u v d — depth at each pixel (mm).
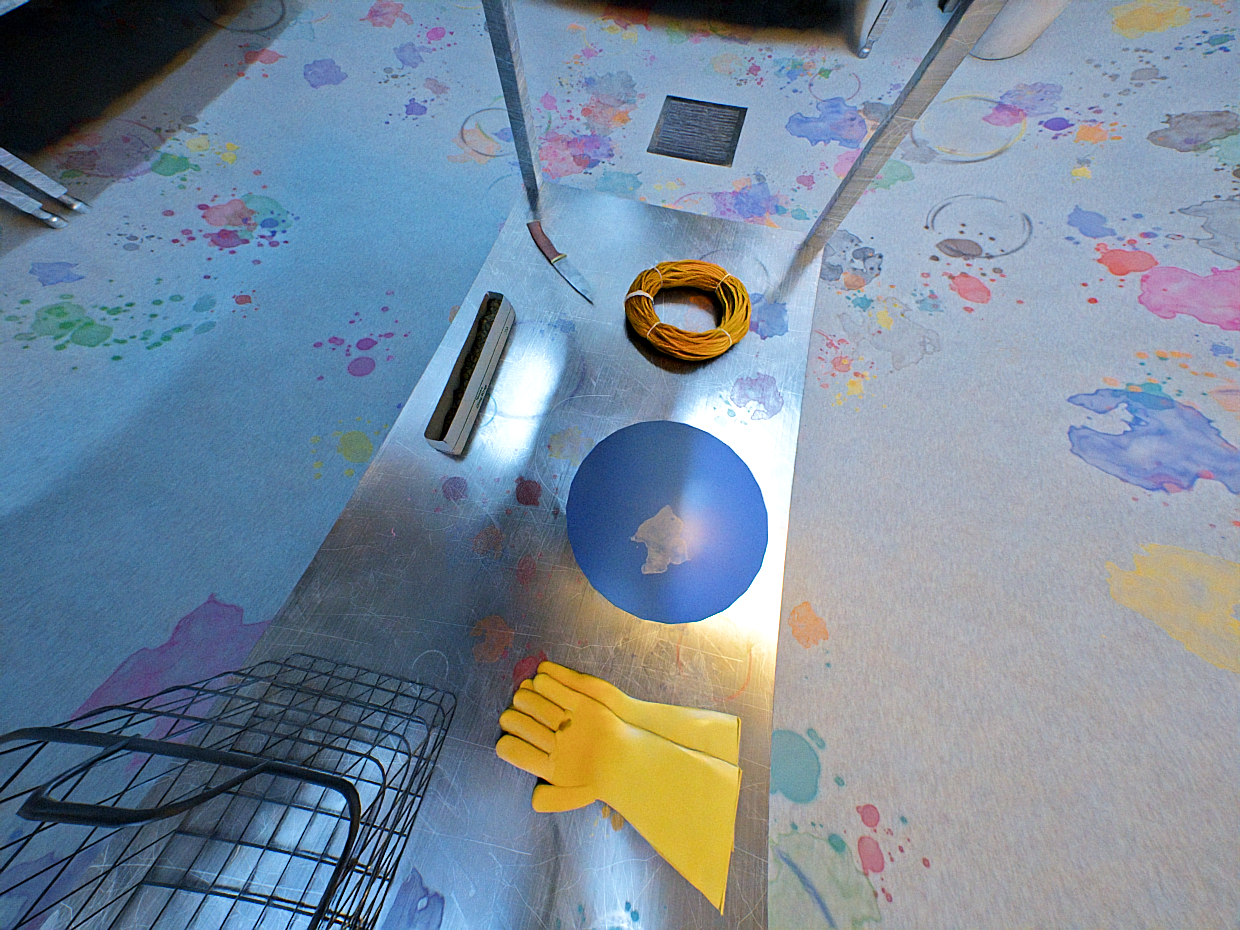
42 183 847
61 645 592
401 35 1180
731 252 623
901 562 628
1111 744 552
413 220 927
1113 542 646
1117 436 712
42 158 940
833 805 516
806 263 613
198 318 806
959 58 426
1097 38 1104
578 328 565
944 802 522
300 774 233
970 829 515
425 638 406
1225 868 520
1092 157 964
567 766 355
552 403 516
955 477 684
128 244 869
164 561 630
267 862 350
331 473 684
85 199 907
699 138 1045
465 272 869
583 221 650
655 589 354
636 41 1194
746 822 354
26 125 971
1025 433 715
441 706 354
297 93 1073
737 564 363
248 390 746
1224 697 577
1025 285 841
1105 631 599
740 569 361
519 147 620
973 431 717
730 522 378
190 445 703
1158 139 970
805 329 564
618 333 562
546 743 360
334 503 663
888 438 712
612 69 1150
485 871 343
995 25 1072
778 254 621
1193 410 729
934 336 798
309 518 653
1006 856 509
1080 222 897
